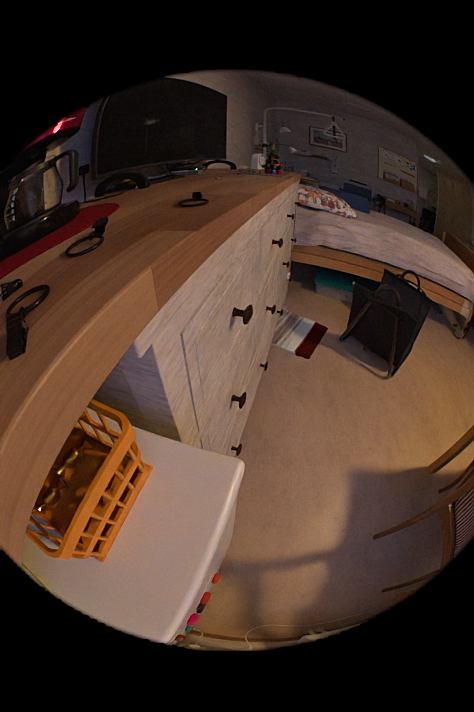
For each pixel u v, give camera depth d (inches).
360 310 52.99
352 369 56.29
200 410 14.48
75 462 7.45
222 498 7.44
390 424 45.57
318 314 70.65
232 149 58.81
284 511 35.16
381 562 24.86
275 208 24.29
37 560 4.00
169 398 9.96
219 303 13.56
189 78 17.09
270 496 37.16
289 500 36.50
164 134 22.24
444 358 59.31
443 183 109.77
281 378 54.48
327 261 66.83
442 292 57.68
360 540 29.52
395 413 47.36
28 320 4.69
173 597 4.61
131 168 21.05
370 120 67.51
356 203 73.30
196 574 5.43
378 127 70.53
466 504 14.54
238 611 21.25
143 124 17.33
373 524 31.30
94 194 23.76
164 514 6.92
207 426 16.84
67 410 4.22
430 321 72.41
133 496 6.98
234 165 41.89
